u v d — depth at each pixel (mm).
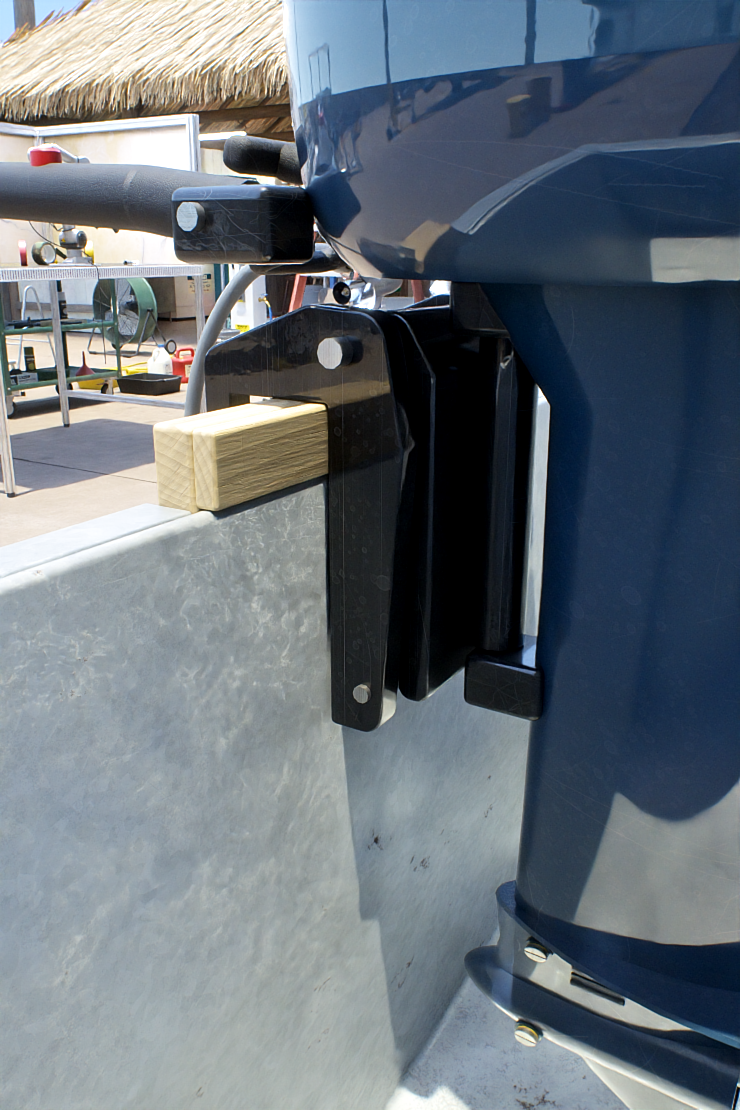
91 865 470
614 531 553
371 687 616
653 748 589
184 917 543
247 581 541
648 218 398
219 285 11741
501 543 626
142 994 522
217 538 512
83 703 447
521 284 506
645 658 572
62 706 436
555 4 382
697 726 570
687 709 569
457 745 847
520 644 657
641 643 571
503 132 413
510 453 607
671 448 510
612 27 373
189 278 13244
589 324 491
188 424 511
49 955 456
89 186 586
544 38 388
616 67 377
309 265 668
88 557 439
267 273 635
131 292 9116
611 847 630
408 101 438
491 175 425
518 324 534
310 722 625
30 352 6074
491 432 607
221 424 514
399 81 437
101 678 455
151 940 520
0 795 414
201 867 549
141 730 485
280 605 573
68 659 435
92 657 447
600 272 433
